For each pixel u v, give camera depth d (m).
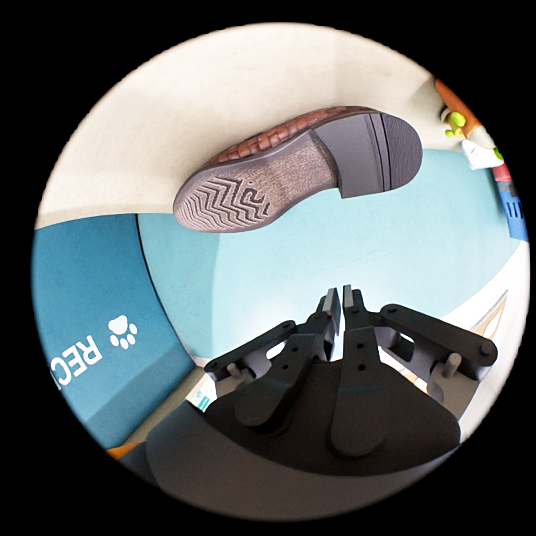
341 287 0.266
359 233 0.230
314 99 0.058
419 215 0.179
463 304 0.164
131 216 0.364
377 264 0.235
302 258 0.272
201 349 0.471
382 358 0.281
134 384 0.204
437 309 0.205
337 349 0.306
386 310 0.052
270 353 0.365
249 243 0.292
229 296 0.344
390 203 0.195
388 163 0.066
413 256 0.206
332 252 0.254
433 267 0.192
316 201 0.236
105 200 0.053
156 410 0.211
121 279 0.307
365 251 0.236
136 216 0.407
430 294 0.207
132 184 0.070
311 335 0.053
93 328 0.145
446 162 0.097
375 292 0.249
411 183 0.165
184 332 0.474
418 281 0.213
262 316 0.333
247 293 0.326
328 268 0.264
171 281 0.407
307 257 0.269
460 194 0.108
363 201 0.212
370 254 0.234
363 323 0.052
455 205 0.127
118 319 0.257
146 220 0.384
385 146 0.054
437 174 0.127
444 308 0.196
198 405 0.421
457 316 0.179
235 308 0.350
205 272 0.347
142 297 0.385
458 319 0.178
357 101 0.053
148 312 0.394
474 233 0.112
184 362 0.460
